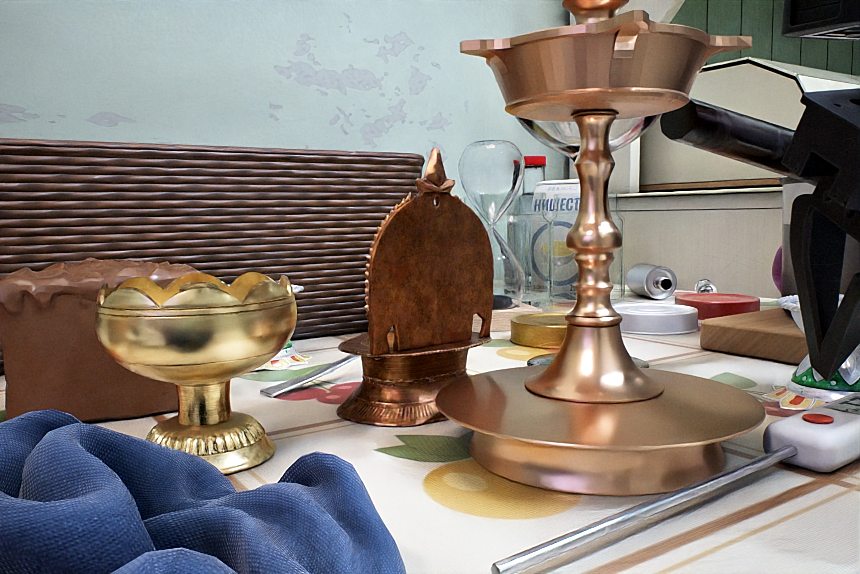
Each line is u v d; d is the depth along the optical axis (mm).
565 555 188
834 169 259
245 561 145
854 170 235
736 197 805
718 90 869
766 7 1222
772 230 773
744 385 365
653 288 721
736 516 210
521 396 258
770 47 1237
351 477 164
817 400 318
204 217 465
